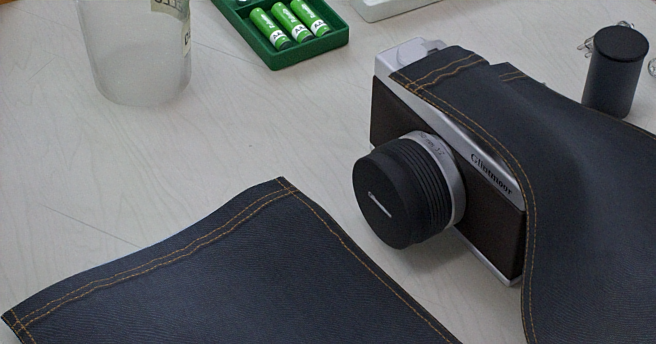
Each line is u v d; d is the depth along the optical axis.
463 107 0.552
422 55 0.612
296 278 0.596
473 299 0.591
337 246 0.611
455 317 0.582
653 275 0.593
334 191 0.647
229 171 0.658
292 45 0.736
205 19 0.766
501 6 0.781
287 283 0.593
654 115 0.699
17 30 0.754
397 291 0.590
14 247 0.613
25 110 0.695
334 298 0.586
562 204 0.548
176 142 0.676
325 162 0.665
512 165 0.532
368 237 0.622
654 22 0.769
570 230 0.558
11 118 0.690
